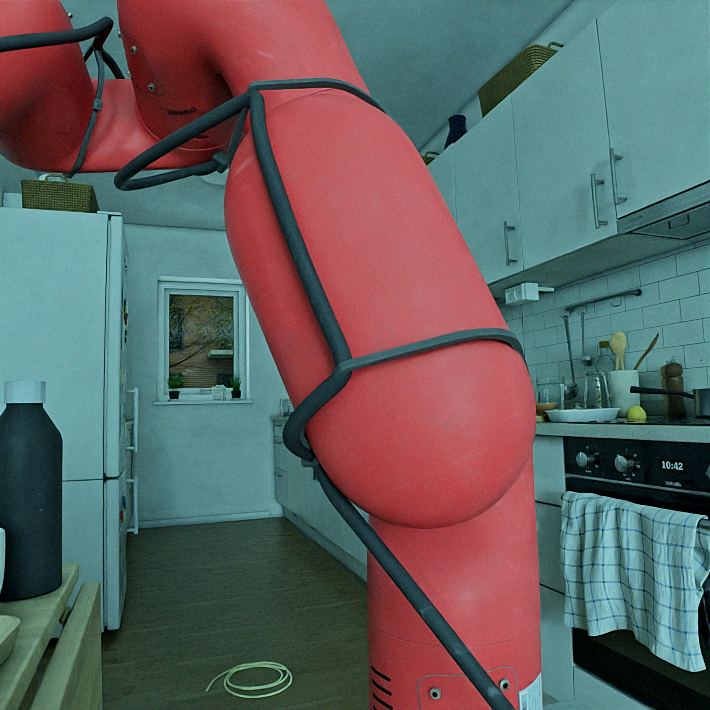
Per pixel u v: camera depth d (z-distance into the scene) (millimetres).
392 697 271
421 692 261
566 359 2249
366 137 222
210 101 367
